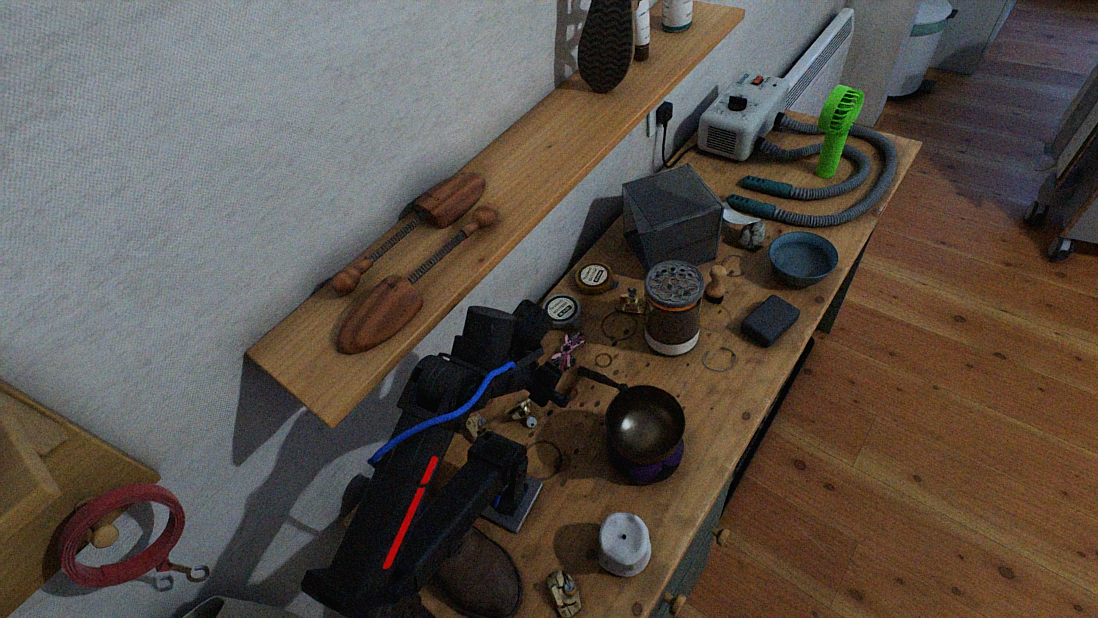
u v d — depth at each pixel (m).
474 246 0.725
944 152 2.298
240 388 0.691
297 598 0.957
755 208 1.206
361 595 0.554
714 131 1.306
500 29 0.787
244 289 0.640
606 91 0.896
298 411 0.782
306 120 0.616
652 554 0.824
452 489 0.744
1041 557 1.372
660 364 1.024
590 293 1.143
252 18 0.531
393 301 0.649
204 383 0.649
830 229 1.162
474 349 0.652
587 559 0.834
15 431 0.414
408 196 0.780
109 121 0.476
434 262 0.718
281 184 0.623
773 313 1.017
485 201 0.779
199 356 0.630
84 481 0.568
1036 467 1.501
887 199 1.190
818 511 1.517
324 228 0.692
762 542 1.490
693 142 1.412
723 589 1.436
